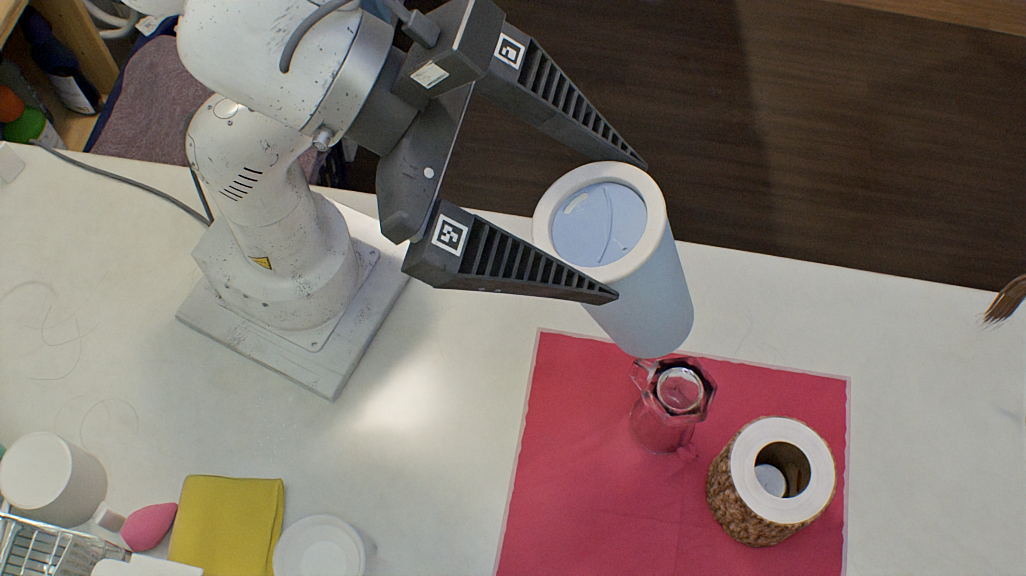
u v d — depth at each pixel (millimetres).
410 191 473
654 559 784
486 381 862
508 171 1895
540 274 513
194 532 766
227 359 870
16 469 742
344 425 841
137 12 1544
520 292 525
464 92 504
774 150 1925
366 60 455
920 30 2095
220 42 432
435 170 482
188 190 960
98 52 1417
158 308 895
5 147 940
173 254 924
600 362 870
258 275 806
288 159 676
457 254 484
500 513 804
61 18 1348
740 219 1845
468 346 878
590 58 2039
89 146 1394
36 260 920
